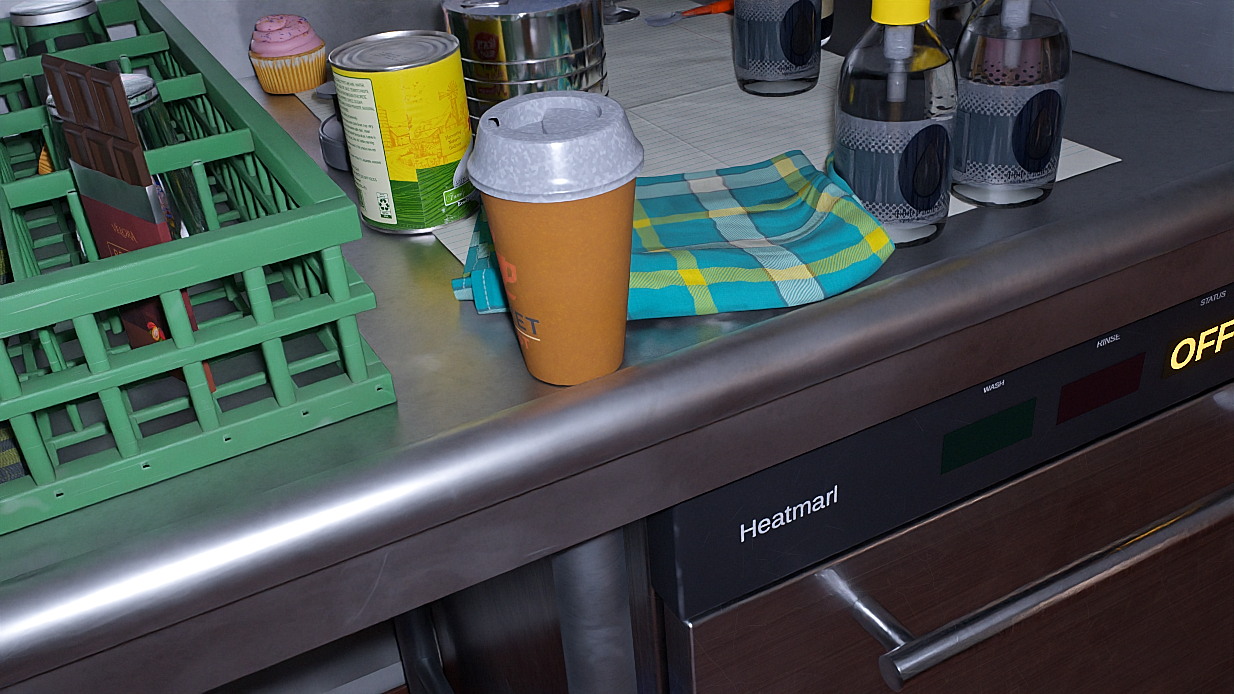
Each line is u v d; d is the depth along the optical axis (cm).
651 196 70.9
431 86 66.3
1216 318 73.9
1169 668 92.2
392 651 140.3
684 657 64.4
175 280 46.6
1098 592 81.7
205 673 47.0
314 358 55.6
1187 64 81.8
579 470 49.3
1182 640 91.1
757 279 58.3
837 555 66.4
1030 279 57.5
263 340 49.6
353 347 52.0
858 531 65.9
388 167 68.0
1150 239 60.6
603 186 48.0
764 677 67.5
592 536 54.0
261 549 43.2
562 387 54.2
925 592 71.6
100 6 85.0
